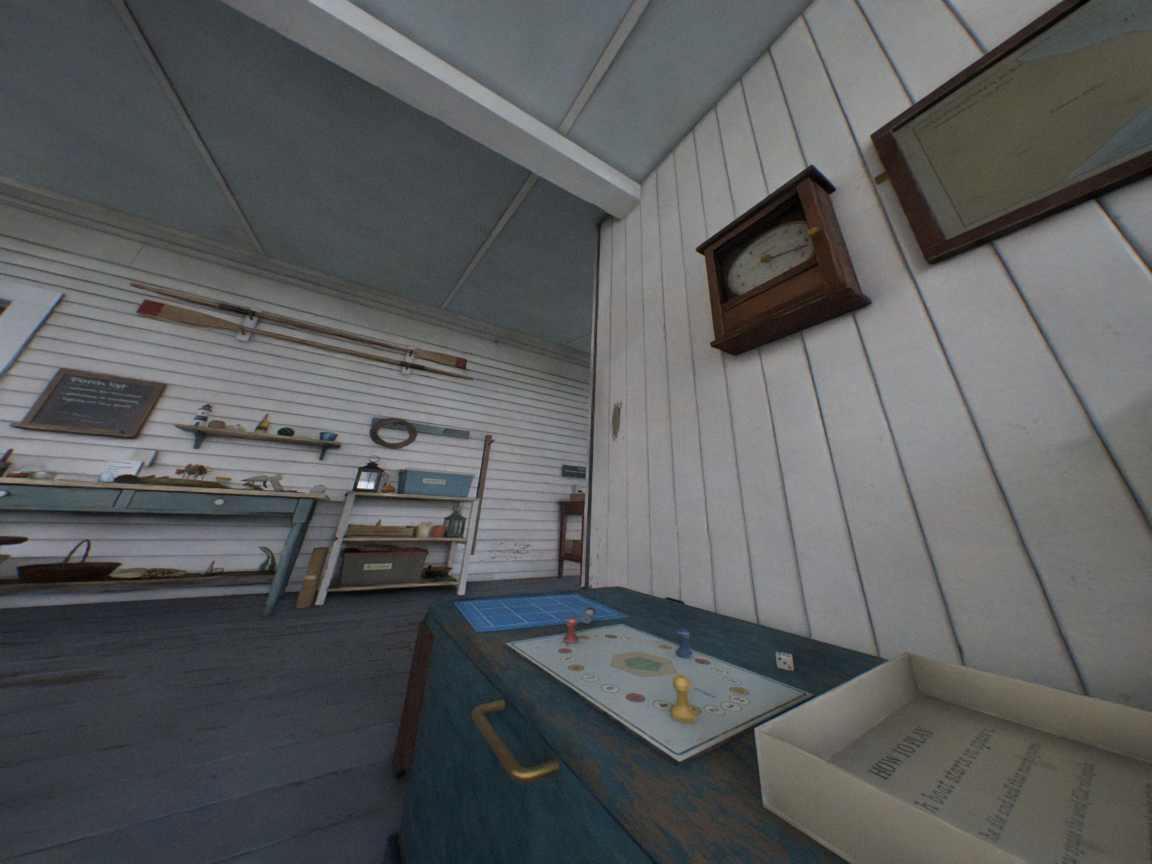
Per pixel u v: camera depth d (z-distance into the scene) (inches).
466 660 17.24
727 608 27.87
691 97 45.52
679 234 45.52
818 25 35.40
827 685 14.01
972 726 11.26
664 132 49.74
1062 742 10.57
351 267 100.36
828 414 25.42
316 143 56.99
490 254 83.41
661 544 34.95
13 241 82.61
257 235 89.43
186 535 81.94
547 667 14.45
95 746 30.38
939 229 22.08
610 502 43.12
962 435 19.50
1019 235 19.68
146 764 28.53
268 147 59.27
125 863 20.67
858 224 27.09
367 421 108.76
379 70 40.80
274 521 90.57
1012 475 17.68
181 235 92.56
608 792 8.51
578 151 51.57
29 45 46.93
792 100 35.66
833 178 29.79
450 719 18.51
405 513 106.26
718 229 39.76
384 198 68.33
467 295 108.84
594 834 8.54
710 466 32.56
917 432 21.10
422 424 115.97
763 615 25.55
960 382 20.12
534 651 16.11
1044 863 6.66
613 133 50.12
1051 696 11.20
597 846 9.12
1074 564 15.59
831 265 24.70
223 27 41.46
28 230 83.99
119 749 30.12
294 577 89.20
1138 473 14.89
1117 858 6.82
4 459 70.13
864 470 22.80
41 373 78.41
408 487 95.05
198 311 96.13
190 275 97.25
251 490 70.87
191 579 71.88
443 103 43.86
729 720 11.05
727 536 29.43
